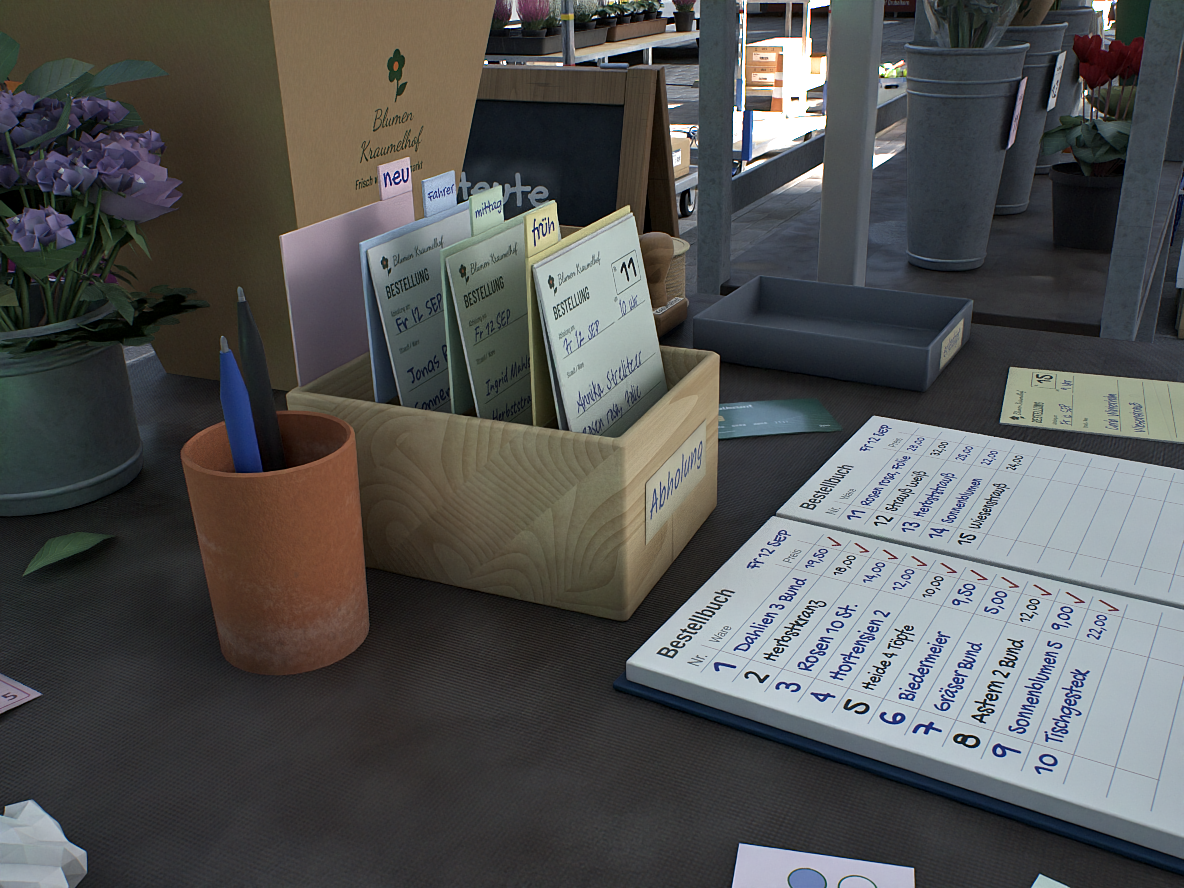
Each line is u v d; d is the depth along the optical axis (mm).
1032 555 536
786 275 1337
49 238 545
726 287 1308
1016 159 1556
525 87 2029
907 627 483
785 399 753
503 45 4200
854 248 924
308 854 388
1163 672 450
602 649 495
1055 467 623
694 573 553
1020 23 1518
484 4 826
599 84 1967
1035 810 394
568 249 507
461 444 514
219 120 682
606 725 447
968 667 456
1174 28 1028
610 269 540
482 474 515
